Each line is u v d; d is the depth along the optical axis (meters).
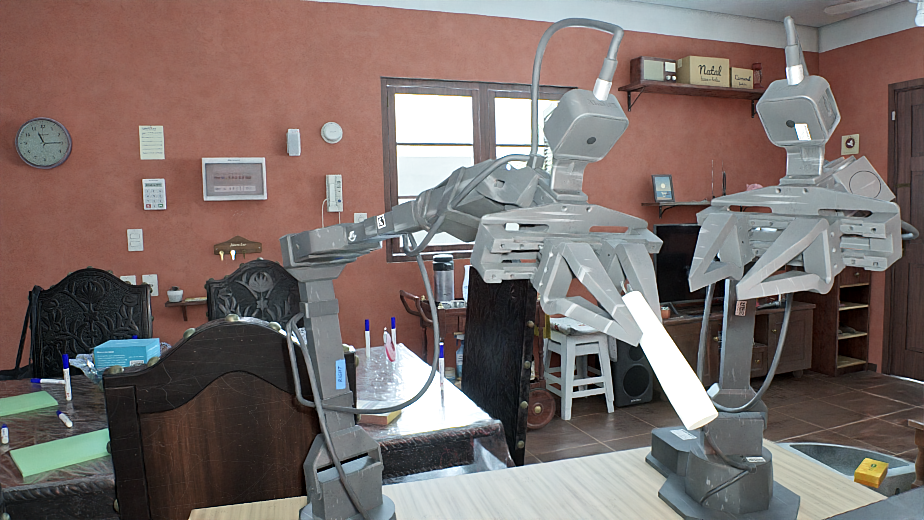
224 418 1.093
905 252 4.243
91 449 1.356
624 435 3.449
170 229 3.261
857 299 4.579
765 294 0.401
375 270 3.671
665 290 4.175
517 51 3.895
